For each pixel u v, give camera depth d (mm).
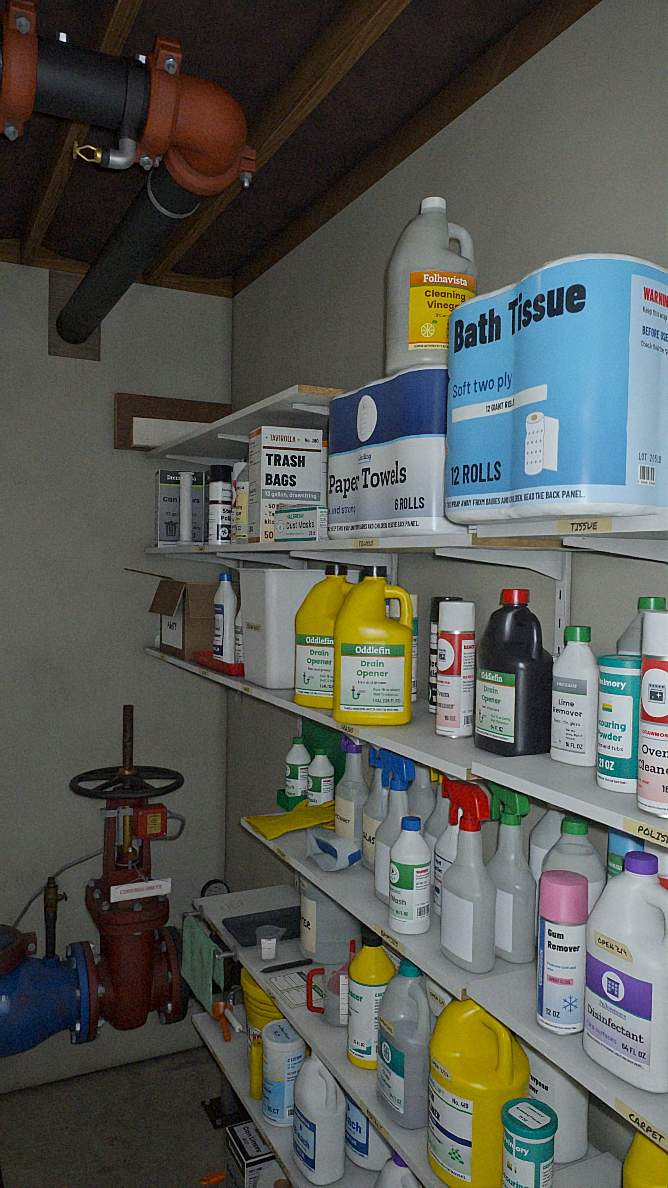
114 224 2545
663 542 1212
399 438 1453
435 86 1829
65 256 2840
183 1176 2505
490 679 1370
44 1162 2553
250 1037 2202
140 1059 3065
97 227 2560
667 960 1007
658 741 987
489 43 1698
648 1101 995
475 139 1772
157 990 2593
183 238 2545
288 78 1839
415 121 1982
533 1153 1203
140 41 1706
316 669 1775
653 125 1348
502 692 1345
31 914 2881
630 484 960
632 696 1087
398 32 1626
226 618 2466
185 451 2800
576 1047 1105
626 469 957
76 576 2904
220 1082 2963
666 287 986
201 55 1733
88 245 2752
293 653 2039
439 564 1891
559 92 1543
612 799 1063
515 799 1370
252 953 2137
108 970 2561
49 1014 2442
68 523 2886
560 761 1262
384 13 1492
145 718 3026
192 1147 2630
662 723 983
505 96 1683
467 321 1113
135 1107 2819
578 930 1130
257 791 2878
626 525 990
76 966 2512
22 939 2474
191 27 1646
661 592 1333
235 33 1666
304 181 2313
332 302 2370
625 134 1401
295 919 2337
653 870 1044
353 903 1595
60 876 2918
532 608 1609
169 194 1830
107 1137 2669
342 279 2316
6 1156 2576
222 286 3090
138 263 2186
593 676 1230
